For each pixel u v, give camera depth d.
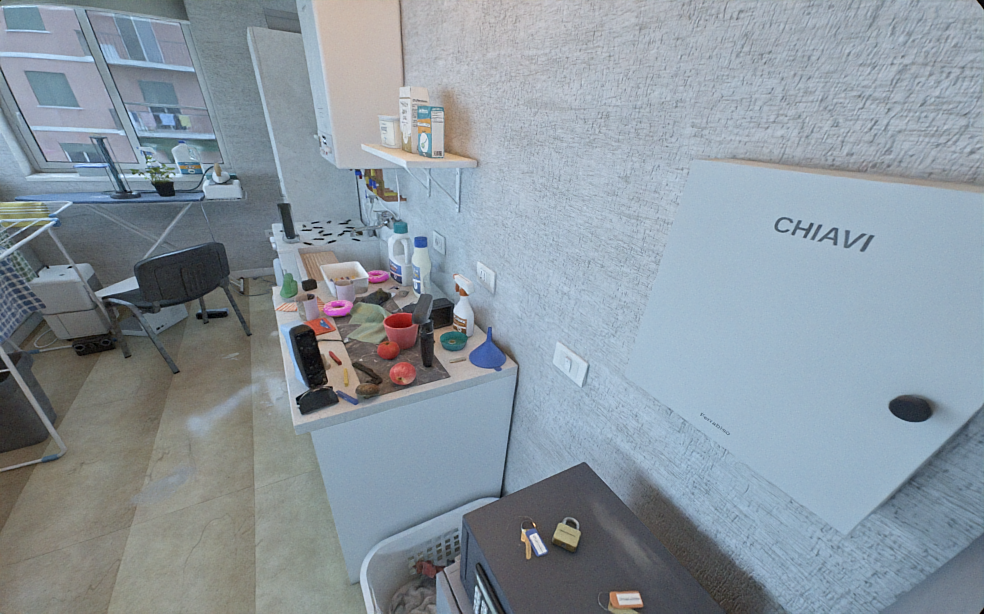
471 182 1.225
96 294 2.525
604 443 0.916
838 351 0.406
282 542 1.483
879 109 0.404
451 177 1.346
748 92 0.502
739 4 0.492
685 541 0.758
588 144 0.761
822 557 0.545
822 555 0.544
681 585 0.598
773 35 0.468
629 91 0.654
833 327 0.405
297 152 2.436
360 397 1.012
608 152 0.722
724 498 0.660
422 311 1.002
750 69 0.495
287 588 1.346
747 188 0.449
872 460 0.402
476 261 1.314
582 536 0.659
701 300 0.530
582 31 0.715
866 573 0.503
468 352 1.232
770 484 0.585
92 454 1.800
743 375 0.500
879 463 0.397
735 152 0.529
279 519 1.563
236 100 3.000
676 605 0.574
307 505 1.623
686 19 0.551
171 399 2.143
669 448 0.744
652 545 0.652
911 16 0.372
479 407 1.199
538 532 0.661
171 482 1.688
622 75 0.660
